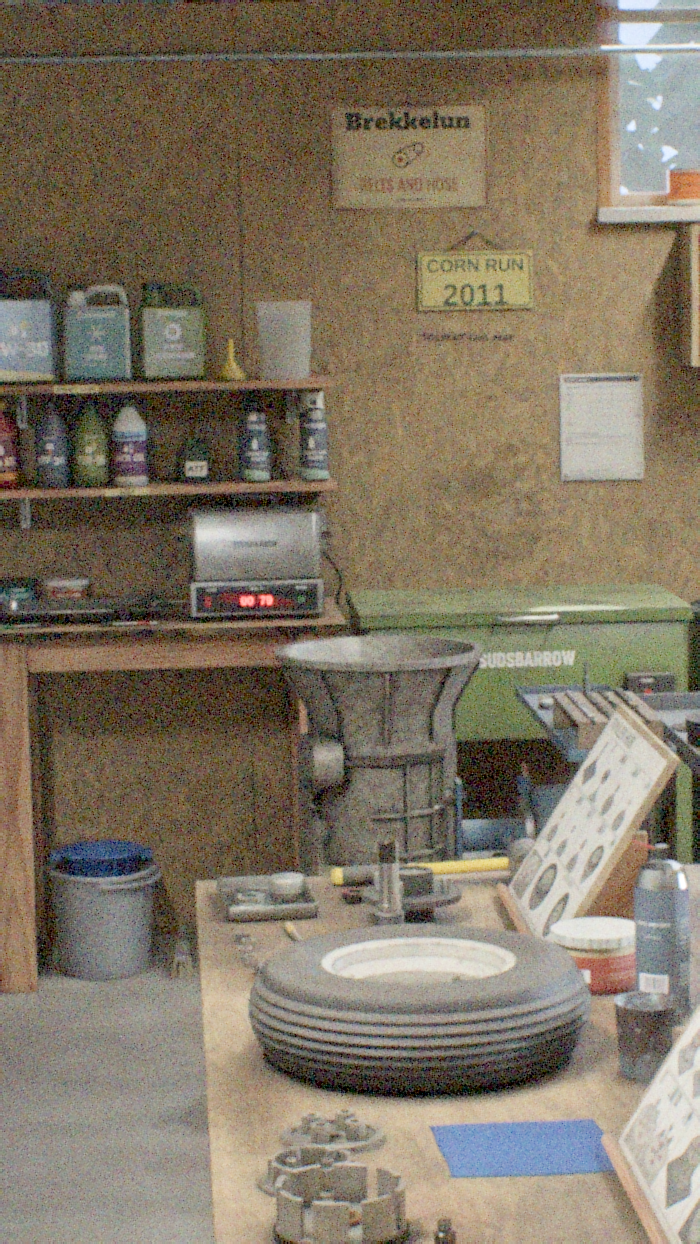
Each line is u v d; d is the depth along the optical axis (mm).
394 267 7483
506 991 3181
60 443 7239
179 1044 6586
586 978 3591
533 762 7672
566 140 7470
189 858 7645
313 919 4038
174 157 7412
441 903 3964
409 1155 2968
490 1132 3038
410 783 5562
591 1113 3101
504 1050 3161
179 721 7597
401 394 7526
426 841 5599
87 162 7399
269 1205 2819
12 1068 6416
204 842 7642
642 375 7555
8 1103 6148
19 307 7242
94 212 7416
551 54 7380
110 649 7026
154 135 7401
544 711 5840
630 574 7624
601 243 7509
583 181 7486
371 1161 2950
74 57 7303
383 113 7429
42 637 6944
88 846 7459
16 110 7371
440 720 5569
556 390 7550
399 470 7550
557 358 7540
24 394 7459
